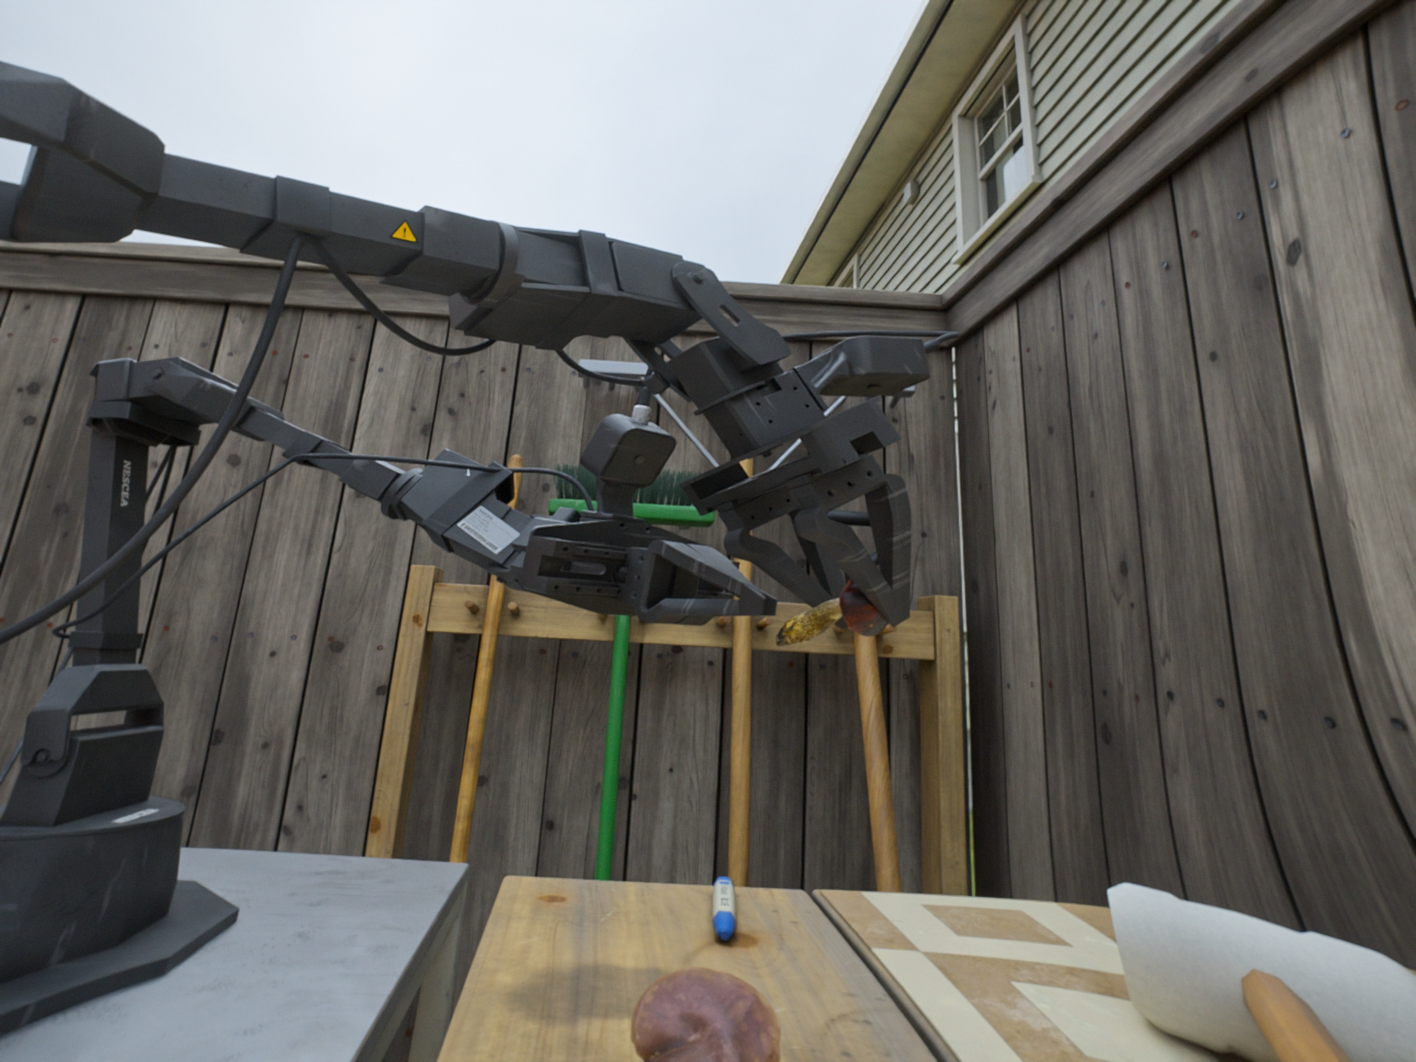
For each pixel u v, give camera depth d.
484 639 1.440
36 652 1.560
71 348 1.747
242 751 1.522
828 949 0.513
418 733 1.492
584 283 0.431
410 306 1.788
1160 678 1.062
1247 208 0.985
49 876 0.559
